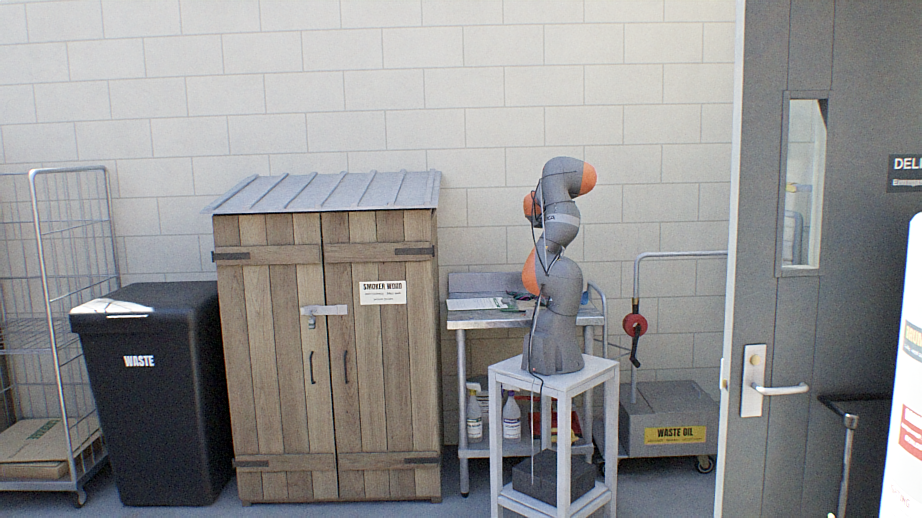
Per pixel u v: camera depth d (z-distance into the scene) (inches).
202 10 130.17
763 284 67.71
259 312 114.90
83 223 137.37
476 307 124.72
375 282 114.15
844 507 65.57
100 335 112.48
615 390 106.32
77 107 133.17
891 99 65.64
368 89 133.27
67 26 130.32
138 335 112.56
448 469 135.49
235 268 113.50
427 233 112.78
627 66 132.96
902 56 64.97
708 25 131.67
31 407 142.63
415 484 120.87
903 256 68.76
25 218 137.04
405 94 133.52
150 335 112.58
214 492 122.50
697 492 123.43
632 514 116.89
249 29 130.94
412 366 116.88
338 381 117.23
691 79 133.52
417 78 132.99
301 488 120.79
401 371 117.02
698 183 137.23
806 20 63.42
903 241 68.46
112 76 132.19
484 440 125.92
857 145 66.12
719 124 135.15
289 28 131.00
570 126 134.96
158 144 134.70
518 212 137.93
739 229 66.42
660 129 135.22
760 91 64.19
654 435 126.53
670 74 133.31
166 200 136.73
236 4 130.06
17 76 131.90
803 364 69.76
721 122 135.08
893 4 63.96
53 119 133.53
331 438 119.11
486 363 143.59
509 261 139.72
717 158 136.36
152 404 115.93
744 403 69.50
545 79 133.27
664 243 139.38
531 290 103.17
